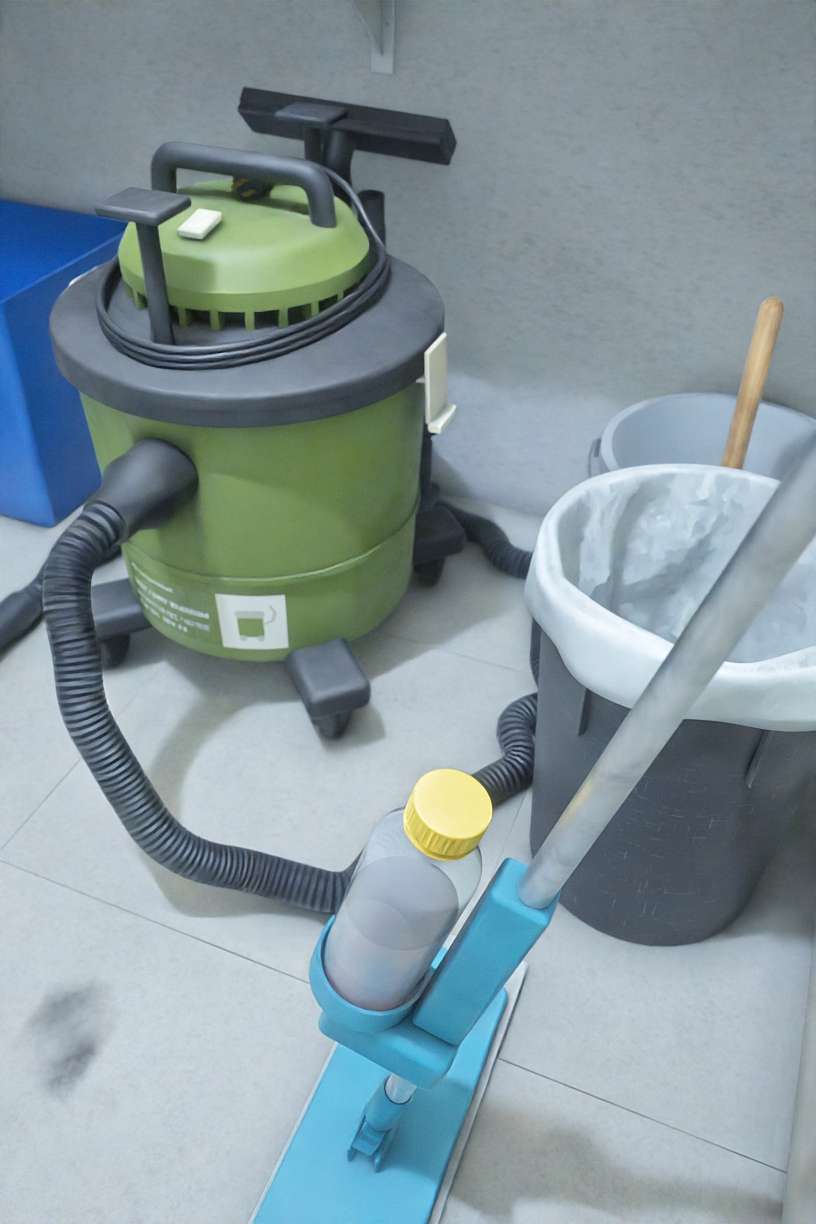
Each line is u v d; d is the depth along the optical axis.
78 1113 0.810
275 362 0.885
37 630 1.254
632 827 0.824
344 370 0.890
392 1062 0.613
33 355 1.262
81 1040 0.856
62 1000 0.883
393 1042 0.603
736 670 0.681
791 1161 0.779
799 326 1.166
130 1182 0.771
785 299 1.154
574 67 1.095
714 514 0.894
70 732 0.835
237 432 0.897
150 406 0.877
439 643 1.248
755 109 1.053
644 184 1.138
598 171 1.149
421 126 1.093
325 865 0.995
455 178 1.216
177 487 0.903
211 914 0.951
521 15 1.084
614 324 1.248
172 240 0.888
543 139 1.151
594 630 0.716
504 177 1.193
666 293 1.201
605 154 1.135
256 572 1.007
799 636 0.898
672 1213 0.761
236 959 0.916
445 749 1.114
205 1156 0.786
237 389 0.863
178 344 0.897
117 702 1.161
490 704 1.169
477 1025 0.845
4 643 1.203
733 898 0.900
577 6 1.059
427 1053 0.601
